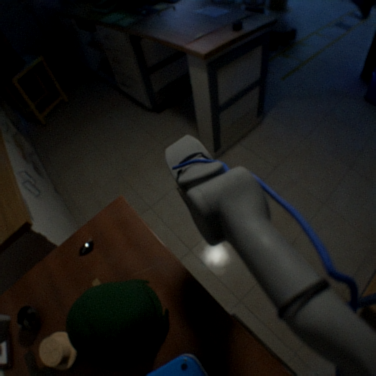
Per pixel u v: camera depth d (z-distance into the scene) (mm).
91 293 440
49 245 914
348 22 3108
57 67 3485
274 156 1846
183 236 1609
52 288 619
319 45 2721
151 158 2026
